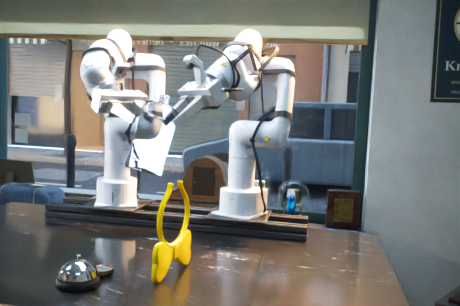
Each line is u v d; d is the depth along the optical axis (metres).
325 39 2.539
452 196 2.381
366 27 2.505
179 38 2.684
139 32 2.733
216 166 2.519
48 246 1.230
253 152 1.455
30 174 2.775
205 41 2.659
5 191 2.495
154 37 2.710
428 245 2.421
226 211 1.441
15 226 1.405
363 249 1.327
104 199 1.504
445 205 2.390
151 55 1.542
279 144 1.412
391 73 2.385
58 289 0.956
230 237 1.388
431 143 2.378
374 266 1.185
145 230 1.424
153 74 1.520
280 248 1.301
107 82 1.287
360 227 2.600
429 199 2.402
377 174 2.438
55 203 1.548
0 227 1.387
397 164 2.416
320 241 1.388
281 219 1.501
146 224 1.469
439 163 2.379
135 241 1.307
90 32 2.787
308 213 2.660
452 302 1.954
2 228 1.378
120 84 1.274
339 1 2.519
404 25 2.356
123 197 1.507
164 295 0.949
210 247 1.282
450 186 2.378
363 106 2.558
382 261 1.227
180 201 2.578
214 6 2.642
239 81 1.233
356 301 0.962
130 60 1.515
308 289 1.014
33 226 1.413
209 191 2.535
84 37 2.787
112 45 1.362
